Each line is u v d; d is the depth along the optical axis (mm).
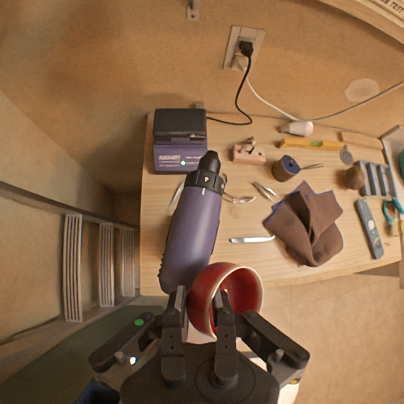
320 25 254
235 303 221
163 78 419
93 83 402
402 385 1111
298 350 91
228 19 271
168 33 299
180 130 396
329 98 460
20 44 236
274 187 511
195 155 448
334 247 453
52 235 635
